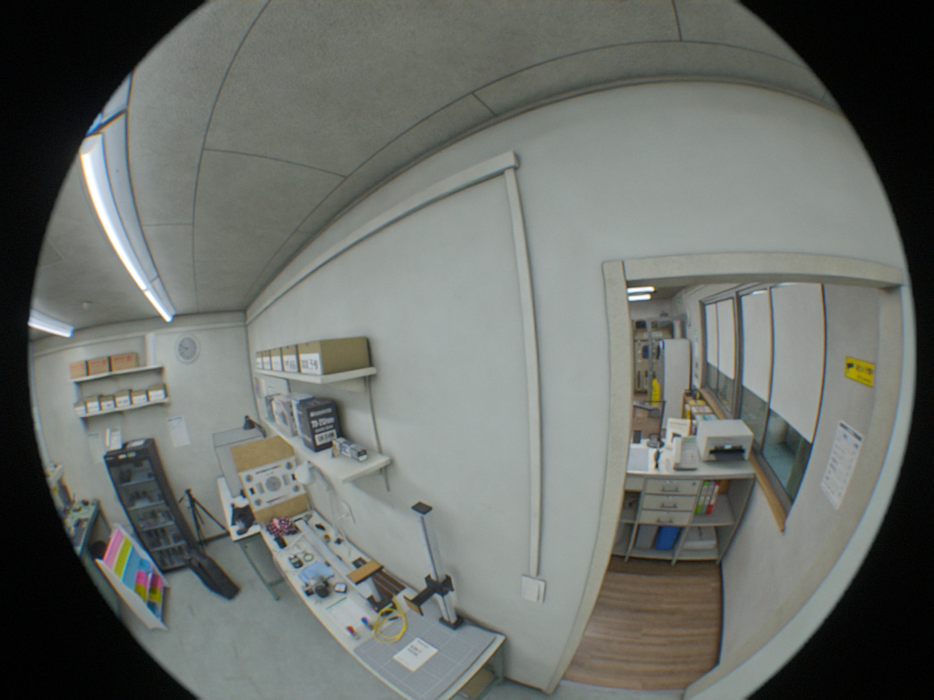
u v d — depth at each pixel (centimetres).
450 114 45.2
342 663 72.8
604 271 41.1
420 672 45.1
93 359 59.0
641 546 154.5
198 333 176.4
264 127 32.5
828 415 36.5
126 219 23.9
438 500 72.5
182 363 160.6
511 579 60.6
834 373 35.0
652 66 22.3
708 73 16.5
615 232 39.6
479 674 64.0
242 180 47.0
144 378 121.3
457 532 70.1
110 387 82.4
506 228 51.4
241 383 216.6
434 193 58.4
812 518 27.6
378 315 77.7
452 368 63.4
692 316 339.8
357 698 46.6
